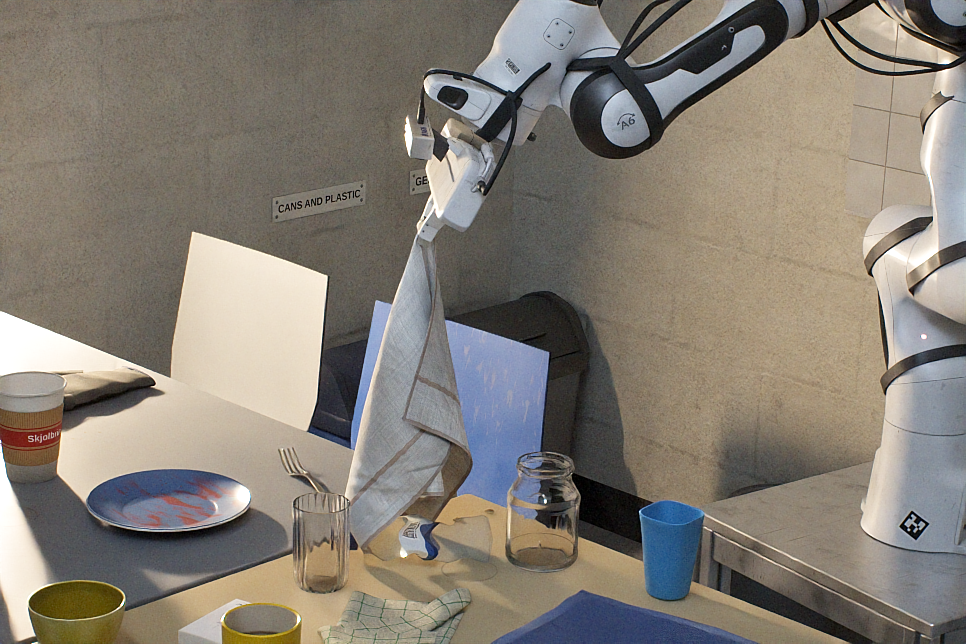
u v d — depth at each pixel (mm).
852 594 2441
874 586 2441
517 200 4552
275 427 2956
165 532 2591
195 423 2961
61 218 3728
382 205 4284
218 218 3984
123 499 2664
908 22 2391
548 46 2338
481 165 2334
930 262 2446
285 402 3514
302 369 3481
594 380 4495
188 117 3879
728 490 4294
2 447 2726
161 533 2587
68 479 2745
